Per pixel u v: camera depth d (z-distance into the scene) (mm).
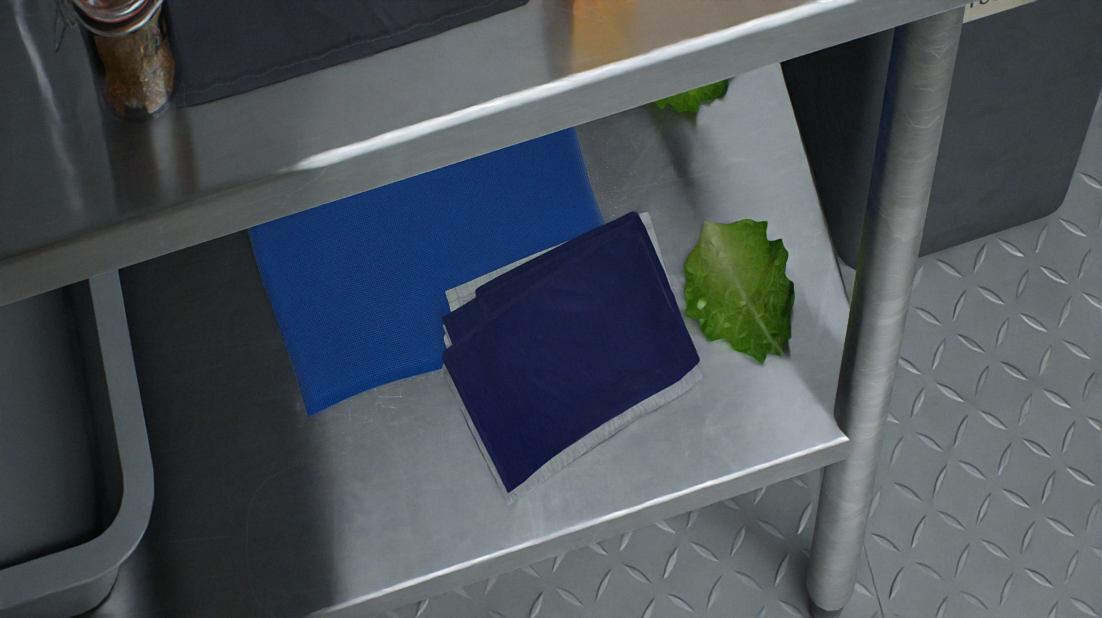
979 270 2490
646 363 2109
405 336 2129
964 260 2494
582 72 1552
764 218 2170
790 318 2139
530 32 1561
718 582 2382
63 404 2104
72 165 1528
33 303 2134
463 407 2106
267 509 2079
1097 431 2434
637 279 2132
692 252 2149
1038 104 2336
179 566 2062
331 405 2108
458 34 1560
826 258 2158
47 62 1552
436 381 2118
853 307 1985
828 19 1579
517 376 2105
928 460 2424
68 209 1519
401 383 2117
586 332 2119
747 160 2188
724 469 2094
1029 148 2392
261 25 1560
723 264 2152
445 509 2080
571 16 1564
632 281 2133
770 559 2390
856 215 2413
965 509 2407
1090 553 2393
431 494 2085
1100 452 2427
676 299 2144
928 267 2491
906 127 1783
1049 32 2248
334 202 2171
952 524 2402
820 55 2389
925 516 2405
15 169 1527
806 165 2187
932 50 1715
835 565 2263
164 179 1526
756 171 2184
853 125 2321
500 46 1557
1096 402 2444
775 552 2392
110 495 2048
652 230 2163
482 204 2171
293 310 2136
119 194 1522
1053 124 2372
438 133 1545
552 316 2123
